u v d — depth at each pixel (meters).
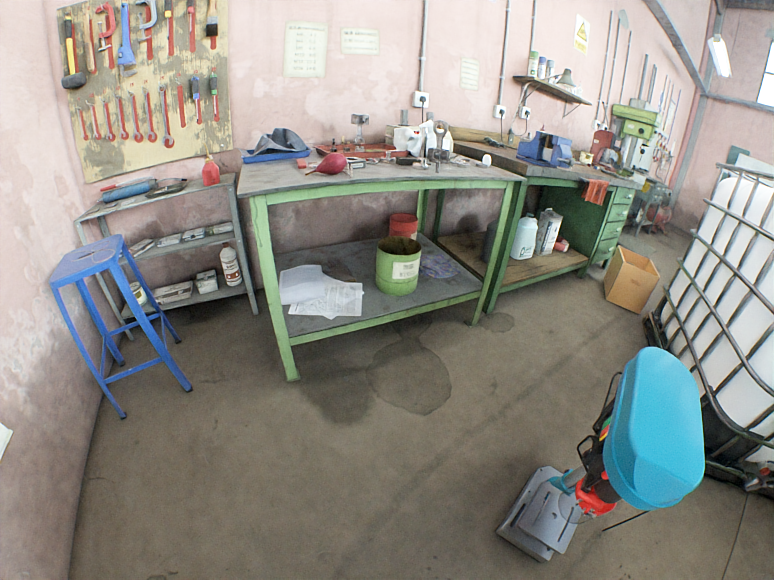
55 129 0.664
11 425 0.366
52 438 0.510
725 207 0.790
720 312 0.733
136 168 0.984
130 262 0.908
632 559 0.462
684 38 1.891
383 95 1.341
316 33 1.026
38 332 0.578
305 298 1.200
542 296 1.742
